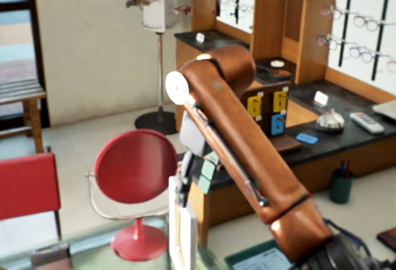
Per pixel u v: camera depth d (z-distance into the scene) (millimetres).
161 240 1180
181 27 4007
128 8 3766
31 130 3492
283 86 1387
